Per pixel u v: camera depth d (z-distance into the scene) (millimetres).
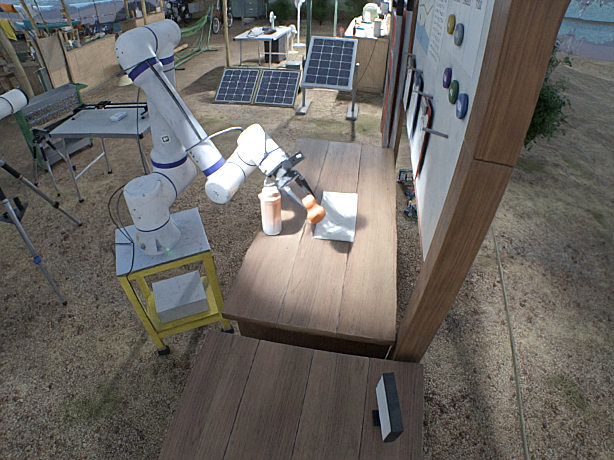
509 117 480
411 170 2985
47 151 3293
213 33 8888
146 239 1334
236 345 984
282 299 1119
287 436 789
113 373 1618
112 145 3549
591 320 1917
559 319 1941
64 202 2739
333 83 3708
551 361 1712
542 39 387
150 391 1572
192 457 725
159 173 1328
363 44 4418
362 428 810
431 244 776
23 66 3999
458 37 634
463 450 1378
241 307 1089
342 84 3697
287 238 1336
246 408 841
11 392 1440
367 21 5449
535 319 1953
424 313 834
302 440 782
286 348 985
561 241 2538
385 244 1328
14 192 2867
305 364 948
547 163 3608
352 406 855
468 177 568
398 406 728
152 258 1354
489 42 461
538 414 1475
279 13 9462
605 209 2960
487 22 478
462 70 641
